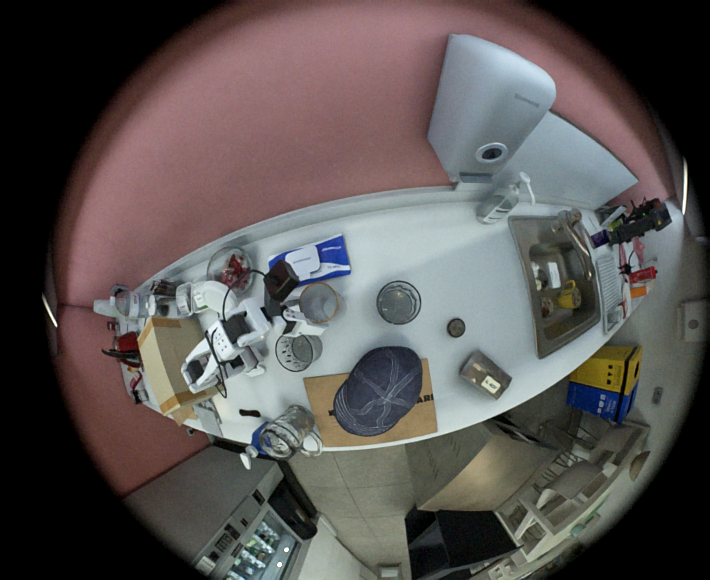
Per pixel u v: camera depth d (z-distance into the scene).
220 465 0.791
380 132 0.265
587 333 0.459
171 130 0.090
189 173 0.194
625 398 0.434
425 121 0.244
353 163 0.336
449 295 0.484
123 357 0.289
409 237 0.503
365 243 0.502
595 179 0.288
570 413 1.184
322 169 0.334
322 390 0.454
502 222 0.509
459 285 0.487
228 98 0.108
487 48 0.051
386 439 0.435
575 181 0.339
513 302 0.480
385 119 0.236
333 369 0.465
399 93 0.183
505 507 0.474
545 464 0.513
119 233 0.158
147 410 0.551
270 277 0.239
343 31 0.064
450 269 0.492
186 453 0.721
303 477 1.177
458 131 0.180
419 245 0.500
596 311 0.466
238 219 0.403
